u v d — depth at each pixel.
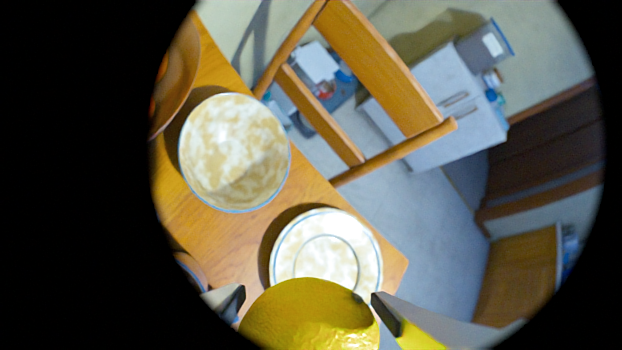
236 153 0.278
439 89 1.191
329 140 0.531
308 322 0.057
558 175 1.795
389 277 0.385
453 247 1.798
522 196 2.029
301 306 0.062
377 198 1.423
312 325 0.056
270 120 0.283
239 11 0.421
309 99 0.481
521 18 1.013
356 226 0.361
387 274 0.385
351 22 0.351
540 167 2.174
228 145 0.273
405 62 1.556
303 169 0.352
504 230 2.090
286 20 0.673
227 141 0.273
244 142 0.288
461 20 1.207
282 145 0.284
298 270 0.280
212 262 0.206
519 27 1.054
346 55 0.396
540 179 2.053
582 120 1.975
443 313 1.439
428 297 1.402
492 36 0.928
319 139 1.282
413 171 1.668
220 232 0.231
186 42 0.213
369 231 0.370
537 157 2.325
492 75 1.199
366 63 0.390
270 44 0.748
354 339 0.058
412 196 1.655
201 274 0.159
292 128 1.184
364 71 0.401
